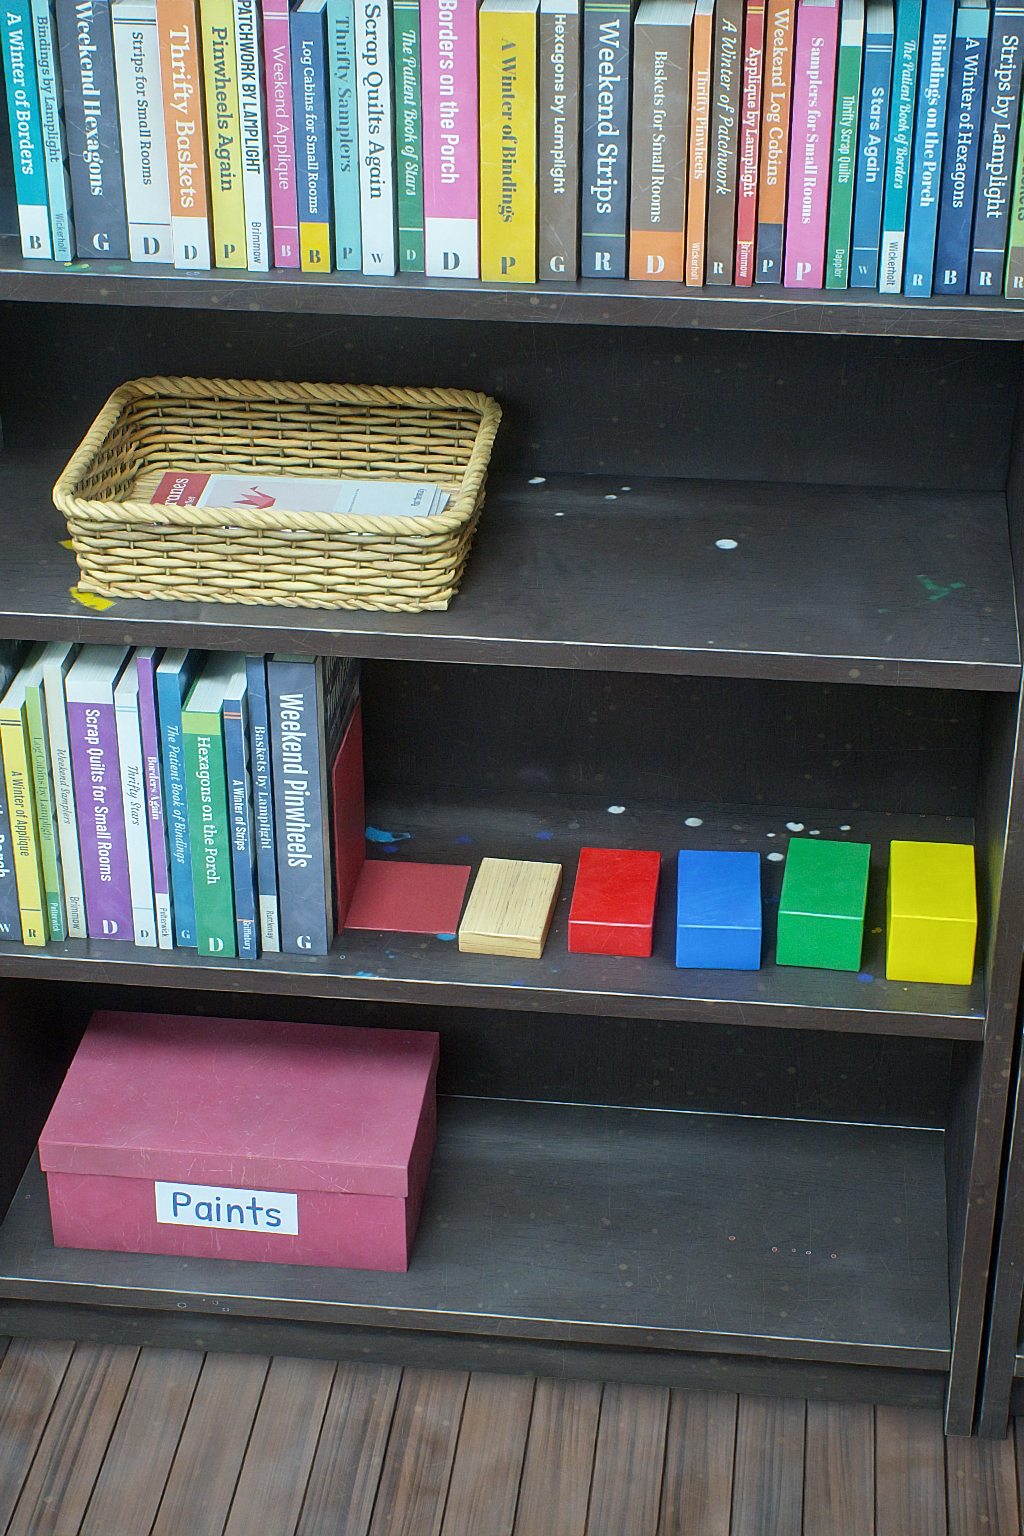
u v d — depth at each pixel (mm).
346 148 1809
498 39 1749
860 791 2313
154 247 1858
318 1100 2329
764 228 1809
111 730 2060
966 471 2157
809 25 1731
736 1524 2188
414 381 2174
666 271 1827
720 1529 2183
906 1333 2247
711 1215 2376
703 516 2124
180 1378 2333
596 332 2135
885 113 1760
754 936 2100
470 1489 2221
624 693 2293
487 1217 2374
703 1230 2359
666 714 2298
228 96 1795
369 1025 2496
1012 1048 2072
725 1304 2277
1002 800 2022
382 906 2194
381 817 2315
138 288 1847
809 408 2146
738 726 2296
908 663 1921
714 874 2162
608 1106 2509
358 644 1964
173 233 1842
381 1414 2295
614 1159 2443
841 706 2275
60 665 2037
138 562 1988
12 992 2362
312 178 1813
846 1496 2214
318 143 1801
